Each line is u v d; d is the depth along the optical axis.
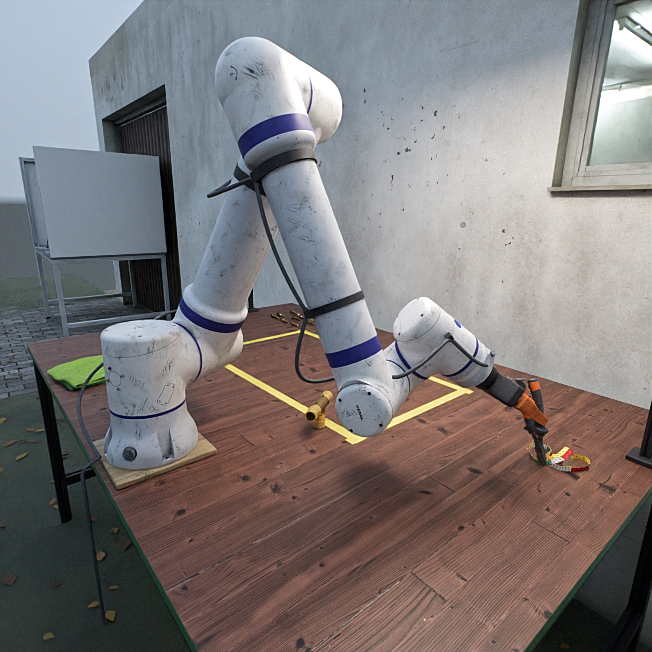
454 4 1.621
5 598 1.585
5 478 2.262
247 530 0.768
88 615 1.523
